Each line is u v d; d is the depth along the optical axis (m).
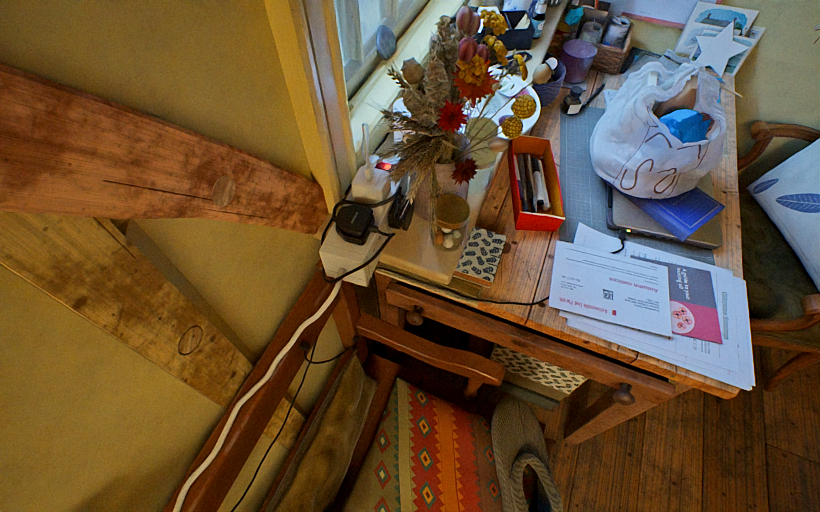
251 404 0.549
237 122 0.427
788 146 1.279
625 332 0.708
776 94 1.182
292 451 0.828
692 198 0.832
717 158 0.745
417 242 0.644
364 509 0.766
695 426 1.358
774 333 1.095
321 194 0.626
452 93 0.492
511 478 0.746
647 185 0.792
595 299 0.737
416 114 0.442
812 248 1.073
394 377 1.005
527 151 0.946
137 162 0.319
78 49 0.268
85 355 0.348
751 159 1.268
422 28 0.894
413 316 0.775
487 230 0.778
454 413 0.870
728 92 1.102
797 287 1.110
